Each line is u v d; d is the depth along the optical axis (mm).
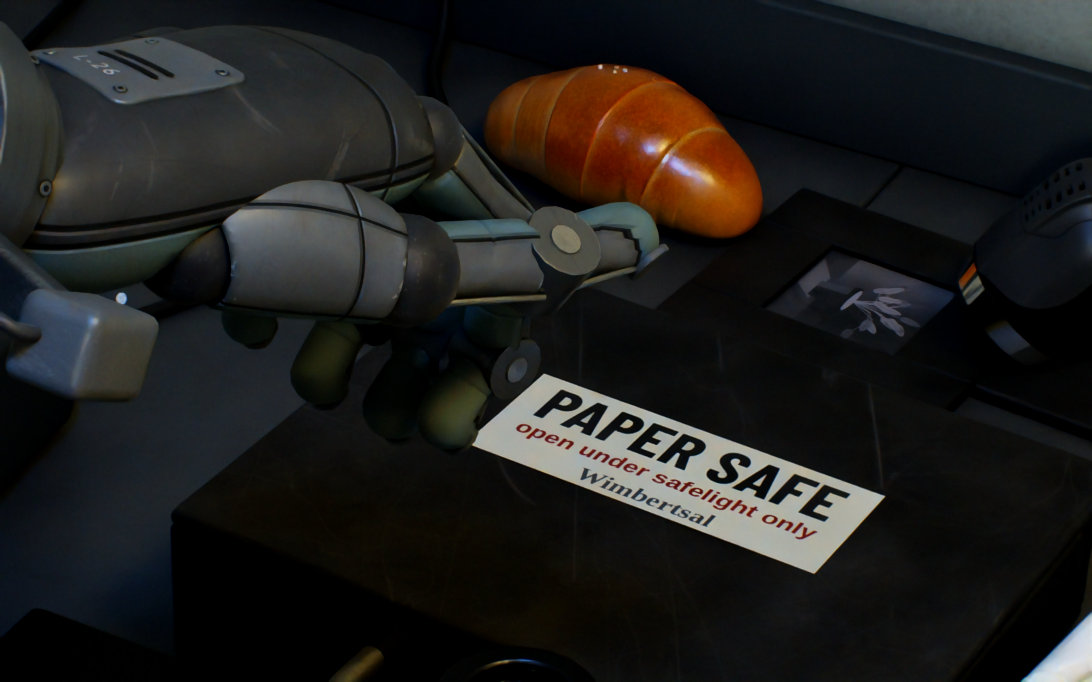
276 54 760
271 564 1030
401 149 754
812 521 1047
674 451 1078
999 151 1348
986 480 1069
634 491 1058
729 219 1300
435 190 776
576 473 1065
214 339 1247
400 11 1466
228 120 726
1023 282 1202
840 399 1107
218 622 1055
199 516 1040
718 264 1292
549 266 774
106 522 1146
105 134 707
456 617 1000
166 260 719
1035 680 859
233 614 1049
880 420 1097
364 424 1086
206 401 1211
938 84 1347
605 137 1302
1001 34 1340
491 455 1073
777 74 1384
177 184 712
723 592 1014
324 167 738
